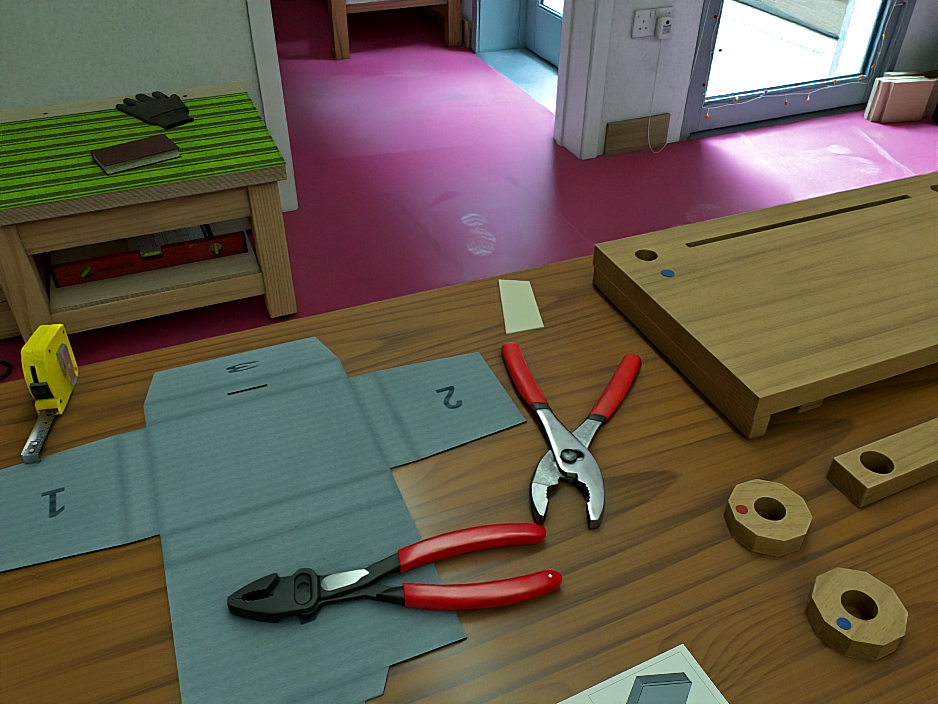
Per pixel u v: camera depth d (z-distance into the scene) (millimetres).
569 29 2673
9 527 527
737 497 532
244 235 1963
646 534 527
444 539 506
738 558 512
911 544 521
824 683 444
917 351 618
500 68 3617
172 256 1922
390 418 614
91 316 1830
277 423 609
